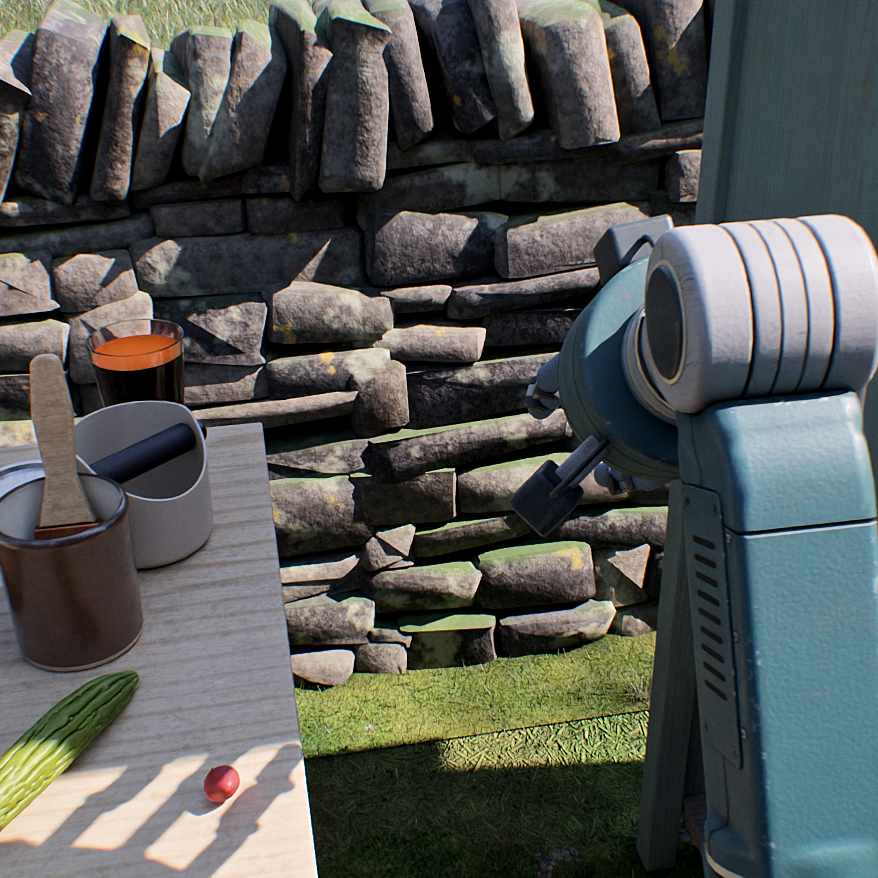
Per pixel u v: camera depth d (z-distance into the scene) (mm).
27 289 1724
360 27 1639
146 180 1694
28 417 1795
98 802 767
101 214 1715
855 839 410
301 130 1672
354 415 1892
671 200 1877
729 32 1127
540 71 1767
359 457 1912
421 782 1825
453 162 1811
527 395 679
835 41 964
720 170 1189
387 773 1843
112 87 1627
